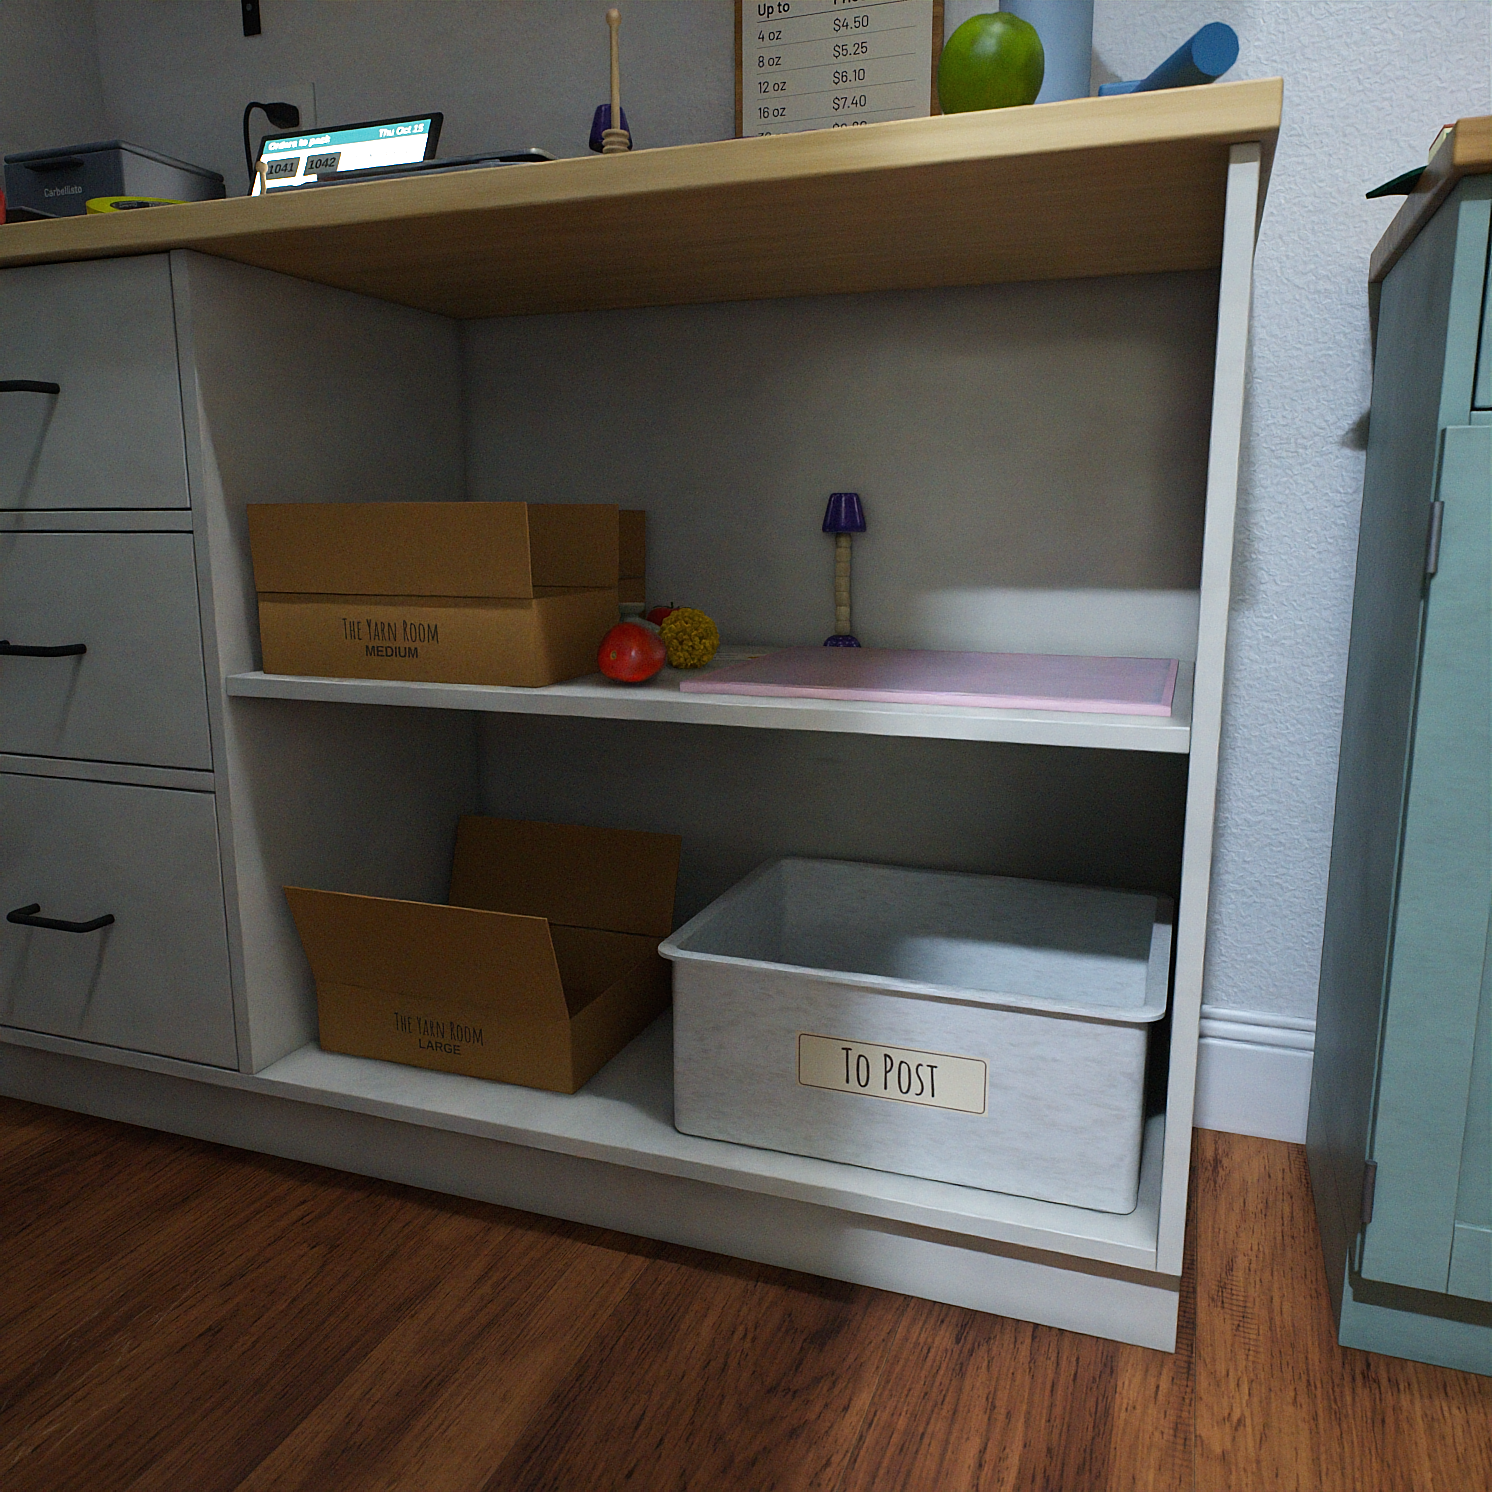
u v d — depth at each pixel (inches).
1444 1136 33.18
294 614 43.28
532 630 40.04
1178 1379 36.04
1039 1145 37.23
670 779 56.21
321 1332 38.21
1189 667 45.45
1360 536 44.56
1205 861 32.74
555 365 54.61
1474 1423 34.26
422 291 48.79
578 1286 40.46
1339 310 44.44
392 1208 45.05
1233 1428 34.10
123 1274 41.16
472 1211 44.85
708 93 51.05
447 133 55.49
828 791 53.61
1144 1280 37.02
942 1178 38.57
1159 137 29.42
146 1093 50.70
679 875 56.92
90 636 45.26
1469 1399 35.19
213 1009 46.38
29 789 47.76
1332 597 46.16
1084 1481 32.24
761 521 52.52
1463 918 32.07
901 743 52.07
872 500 50.68
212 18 58.72
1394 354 39.13
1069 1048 36.37
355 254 41.90
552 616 41.04
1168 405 46.12
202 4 58.78
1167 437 46.32
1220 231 38.82
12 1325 39.05
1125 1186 36.53
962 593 50.05
